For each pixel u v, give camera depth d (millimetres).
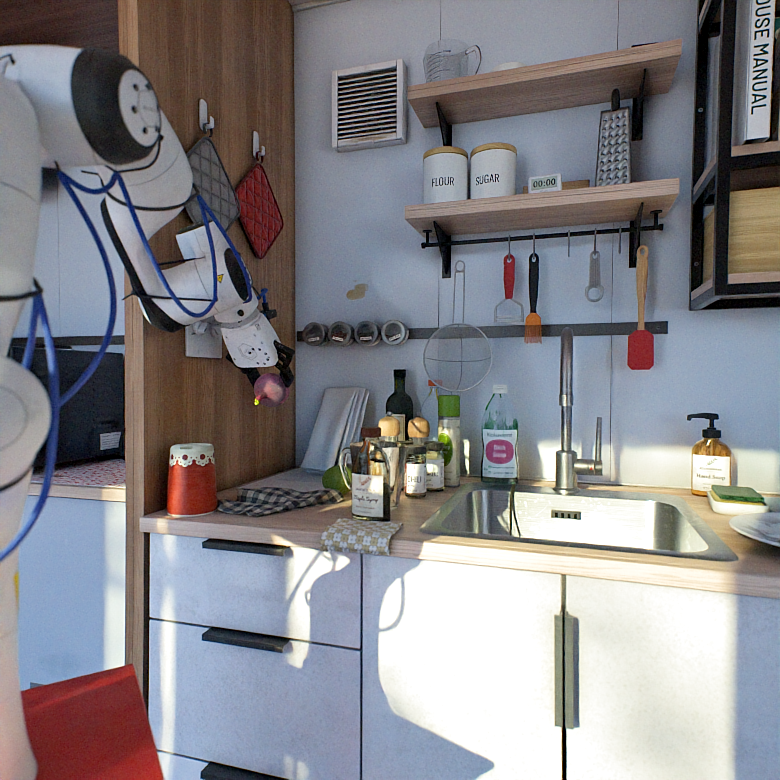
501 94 1267
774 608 721
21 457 443
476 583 833
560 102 1305
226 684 965
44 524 1326
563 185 1269
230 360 1193
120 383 1686
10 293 505
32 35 1630
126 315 1015
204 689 979
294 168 1545
